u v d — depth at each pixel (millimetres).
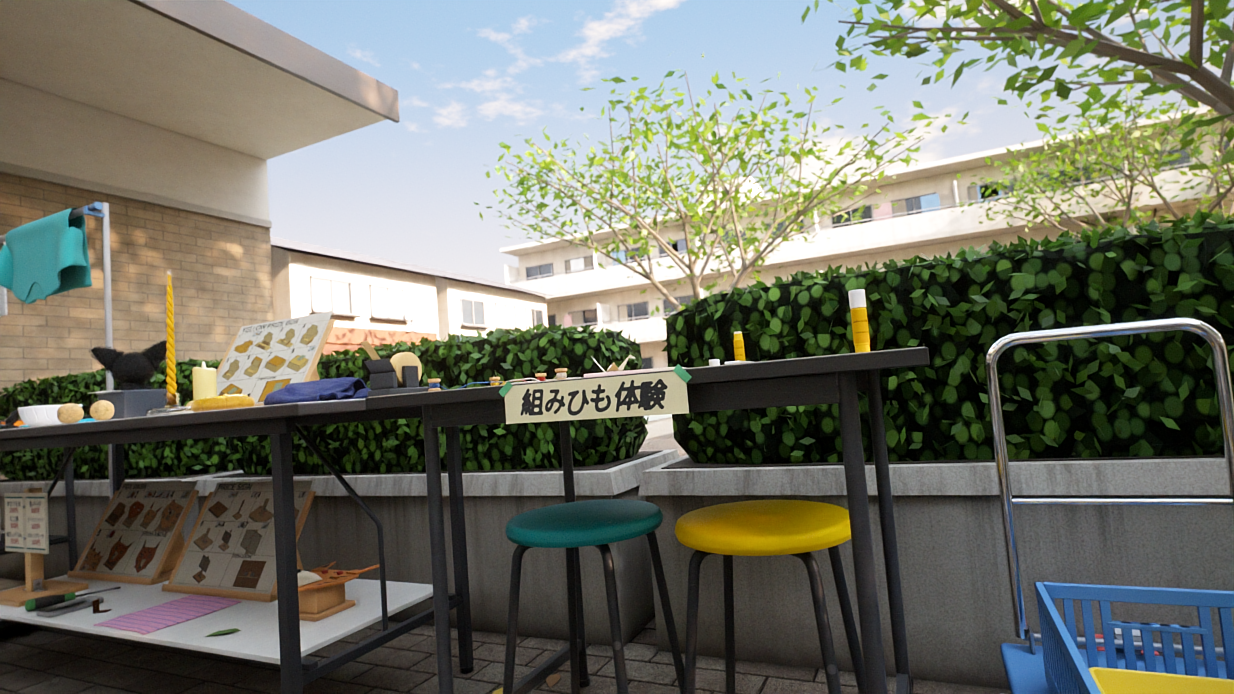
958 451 1412
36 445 1574
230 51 3831
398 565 2012
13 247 2675
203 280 4906
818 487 1462
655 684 1450
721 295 1705
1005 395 1351
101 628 1490
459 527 1612
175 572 1807
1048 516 1282
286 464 1200
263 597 1601
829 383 821
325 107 4627
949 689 1325
